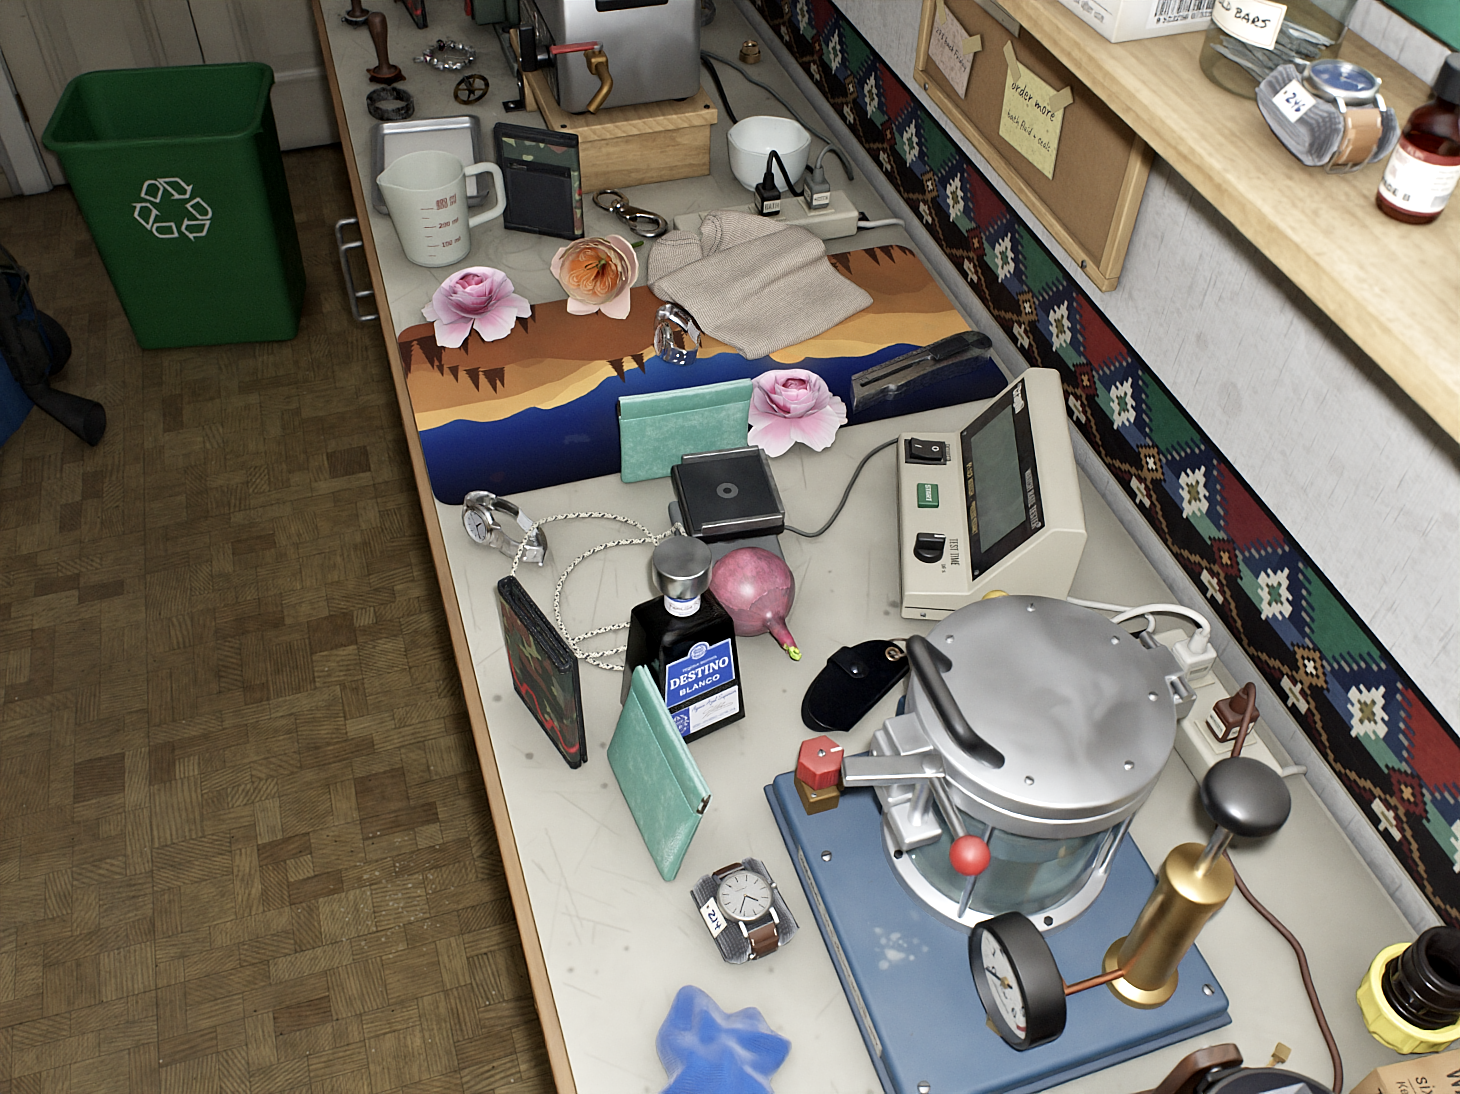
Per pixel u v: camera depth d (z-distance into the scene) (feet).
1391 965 2.626
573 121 4.705
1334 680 3.005
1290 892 2.937
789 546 3.658
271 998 5.644
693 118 4.785
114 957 5.750
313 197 10.120
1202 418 3.295
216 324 8.660
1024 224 3.963
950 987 2.663
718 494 3.486
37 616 7.112
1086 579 3.597
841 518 3.740
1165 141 2.237
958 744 2.311
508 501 3.667
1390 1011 2.582
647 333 4.301
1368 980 2.649
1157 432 3.507
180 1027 5.538
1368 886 2.950
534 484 3.791
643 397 3.599
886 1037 2.588
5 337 7.448
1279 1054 2.579
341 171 10.396
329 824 6.260
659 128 4.771
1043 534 3.195
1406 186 1.971
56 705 6.699
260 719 6.676
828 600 3.522
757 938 2.731
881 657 3.313
